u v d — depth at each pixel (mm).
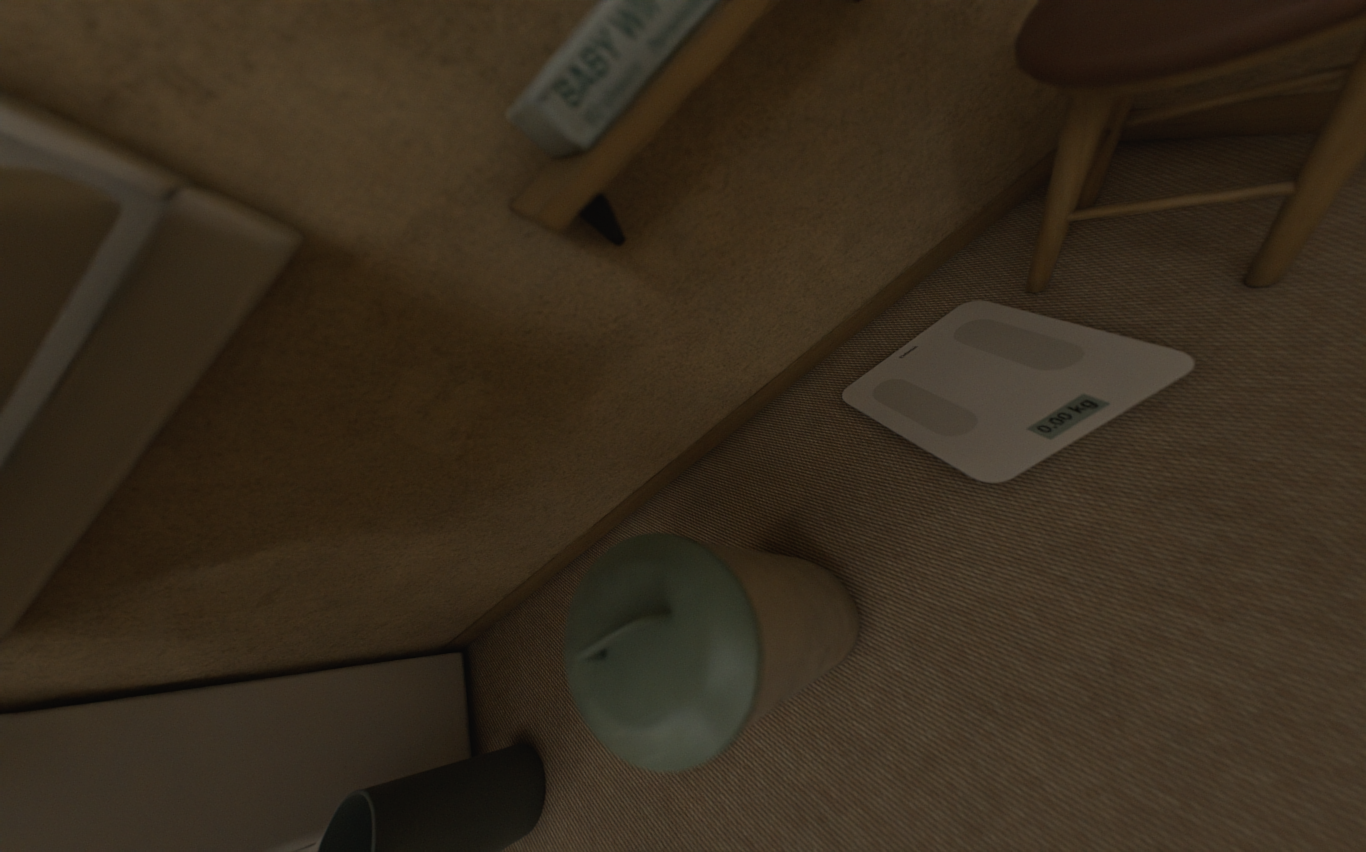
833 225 571
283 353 399
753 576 376
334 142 312
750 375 734
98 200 234
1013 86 532
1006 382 556
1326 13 243
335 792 662
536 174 378
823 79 428
